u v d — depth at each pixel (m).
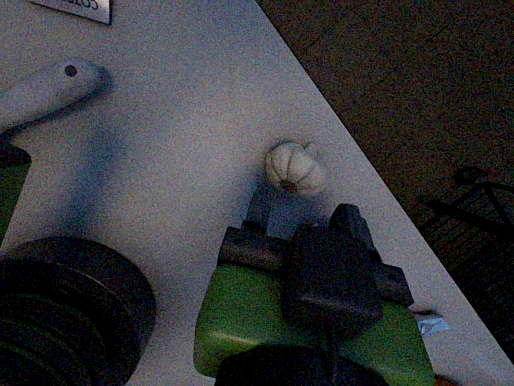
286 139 0.247
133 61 0.220
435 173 1.192
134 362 0.242
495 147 1.183
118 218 0.254
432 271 0.298
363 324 0.087
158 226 0.259
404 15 1.013
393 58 1.050
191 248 0.268
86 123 0.230
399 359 0.093
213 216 0.261
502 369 0.347
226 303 0.096
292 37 1.002
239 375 0.084
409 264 0.293
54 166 0.237
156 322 0.287
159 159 0.242
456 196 1.231
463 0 1.016
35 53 0.213
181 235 0.263
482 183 1.067
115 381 0.246
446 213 0.995
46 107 0.194
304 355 0.081
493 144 1.178
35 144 0.231
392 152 1.151
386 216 0.276
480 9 1.029
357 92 1.073
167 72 0.224
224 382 0.087
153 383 0.308
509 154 1.197
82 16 0.209
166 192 0.251
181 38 0.218
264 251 0.119
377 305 0.085
